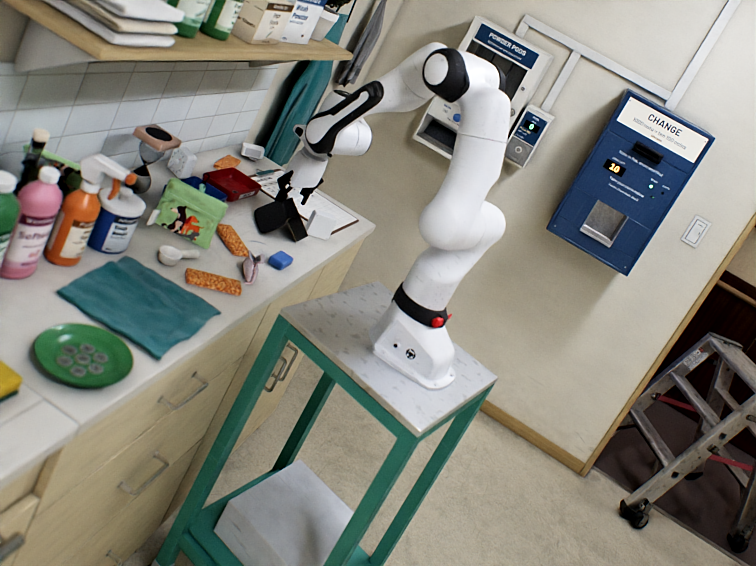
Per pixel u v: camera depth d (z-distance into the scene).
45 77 1.387
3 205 1.099
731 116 2.858
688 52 2.867
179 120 1.931
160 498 1.711
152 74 1.705
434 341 1.593
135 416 1.261
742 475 3.313
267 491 1.821
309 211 2.129
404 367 1.586
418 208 3.246
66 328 1.180
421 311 1.588
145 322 1.310
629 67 2.931
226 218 1.842
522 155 2.899
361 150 1.859
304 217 2.076
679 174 2.701
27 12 1.147
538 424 3.239
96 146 1.654
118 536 1.560
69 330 1.180
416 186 3.234
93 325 1.243
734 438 4.322
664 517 3.240
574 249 3.090
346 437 2.675
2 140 1.372
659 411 4.253
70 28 1.134
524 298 3.176
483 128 1.529
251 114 2.322
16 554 1.112
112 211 1.417
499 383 3.260
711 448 3.012
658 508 3.278
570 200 2.818
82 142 1.599
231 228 1.773
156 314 1.342
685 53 2.870
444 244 1.493
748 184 2.876
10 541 0.921
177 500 1.878
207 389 1.582
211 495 2.140
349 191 3.320
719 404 3.507
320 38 2.078
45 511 1.121
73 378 1.093
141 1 1.232
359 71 2.870
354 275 3.372
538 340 3.186
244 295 1.559
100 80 1.542
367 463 2.602
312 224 1.977
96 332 1.207
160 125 1.857
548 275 3.134
